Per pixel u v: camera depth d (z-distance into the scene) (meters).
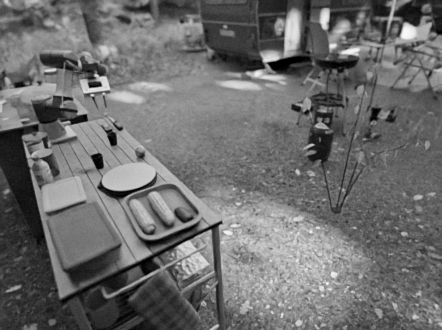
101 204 1.032
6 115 1.827
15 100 1.952
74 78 6.305
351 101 4.493
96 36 8.335
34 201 1.867
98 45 7.666
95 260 0.781
